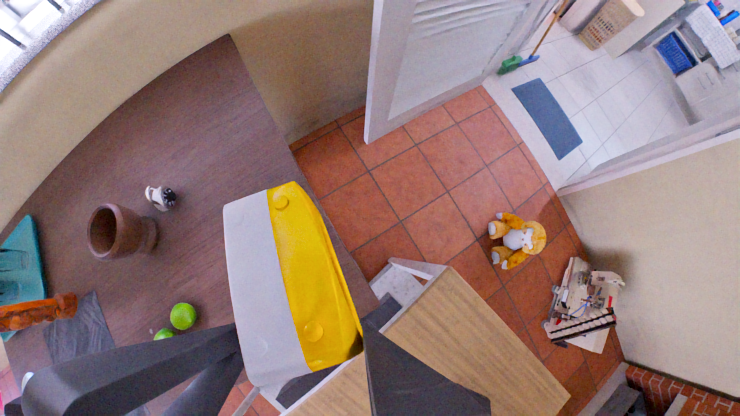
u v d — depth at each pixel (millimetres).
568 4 1486
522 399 360
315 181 1180
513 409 355
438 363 366
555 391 365
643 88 1637
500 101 1351
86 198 366
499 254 1105
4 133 217
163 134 407
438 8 553
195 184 396
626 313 1038
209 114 422
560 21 1628
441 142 1265
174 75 433
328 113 1148
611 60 1634
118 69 352
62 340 299
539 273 1186
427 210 1196
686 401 578
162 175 393
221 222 389
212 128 417
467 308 385
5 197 290
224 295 368
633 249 885
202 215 388
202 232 383
